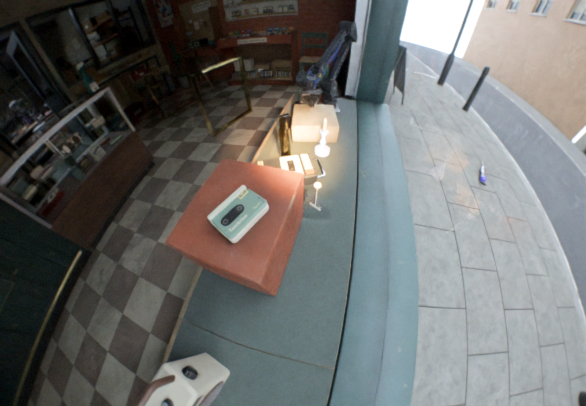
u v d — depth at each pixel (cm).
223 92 278.7
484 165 164.3
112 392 57.6
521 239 107.4
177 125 221.6
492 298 85.6
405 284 51.9
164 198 145.6
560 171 165.7
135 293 97.6
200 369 31.3
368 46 93.0
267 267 34.4
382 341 42.7
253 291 53.0
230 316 48.4
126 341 78.4
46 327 63.2
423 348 77.0
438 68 454.7
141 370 69.7
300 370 39.7
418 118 218.6
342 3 182.4
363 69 106.6
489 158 172.8
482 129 216.9
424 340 79.5
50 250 75.0
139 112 252.8
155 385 19.0
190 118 230.0
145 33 242.2
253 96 257.6
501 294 85.8
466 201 134.8
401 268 55.1
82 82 158.7
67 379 53.2
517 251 101.8
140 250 116.6
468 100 237.0
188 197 145.2
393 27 78.6
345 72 271.8
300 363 40.8
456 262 104.6
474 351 69.3
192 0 195.8
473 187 144.6
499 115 266.5
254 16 217.4
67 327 74.6
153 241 121.3
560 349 49.1
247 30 233.1
